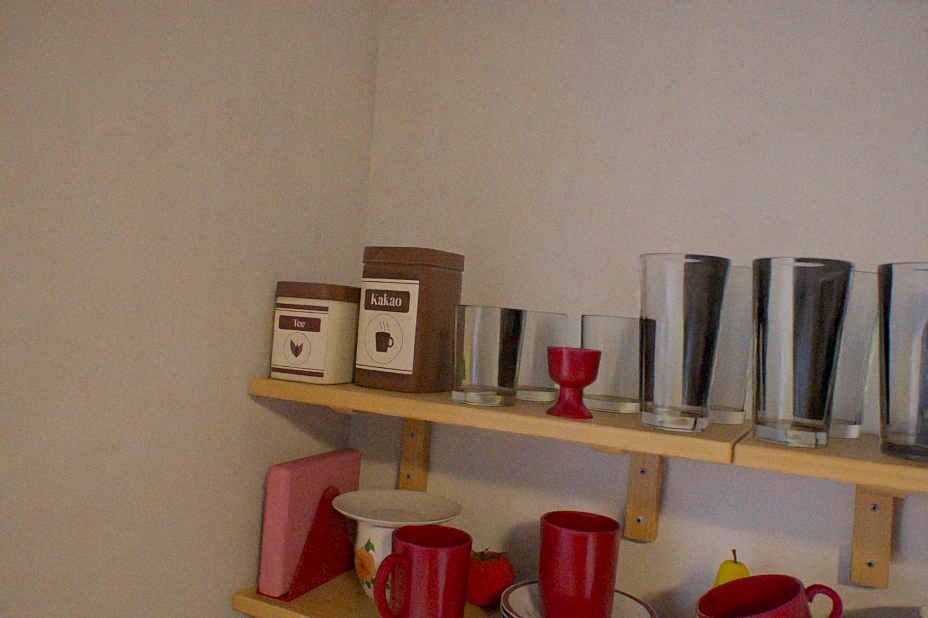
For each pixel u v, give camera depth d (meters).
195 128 0.757
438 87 0.986
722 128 0.823
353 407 0.768
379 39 1.031
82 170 0.649
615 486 0.860
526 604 0.776
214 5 0.768
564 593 0.735
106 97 0.666
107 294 0.679
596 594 0.734
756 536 0.791
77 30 0.637
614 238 0.873
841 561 0.755
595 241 0.883
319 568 0.867
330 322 0.815
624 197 0.869
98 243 0.668
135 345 0.709
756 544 0.791
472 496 0.940
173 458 0.758
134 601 0.727
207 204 0.777
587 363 0.680
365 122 1.014
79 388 0.660
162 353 0.738
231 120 0.799
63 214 0.636
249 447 0.855
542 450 0.901
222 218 0.796
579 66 0.900
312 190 0.925
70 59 0.633
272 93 0.852
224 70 0.786
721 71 0.826
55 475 0.645
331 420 0.989
